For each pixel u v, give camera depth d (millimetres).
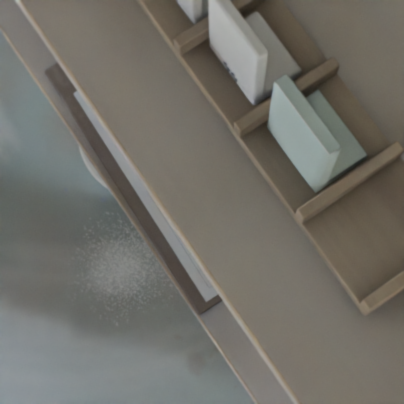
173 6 530
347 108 517
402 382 493
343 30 535
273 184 508
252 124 504
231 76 521
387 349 497
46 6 539
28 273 1298
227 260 508
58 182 1325
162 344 1276
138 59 532
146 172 518
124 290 1292
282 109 467
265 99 518
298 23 528
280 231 511
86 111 816
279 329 500
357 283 496
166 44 534
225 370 1268
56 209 1316
